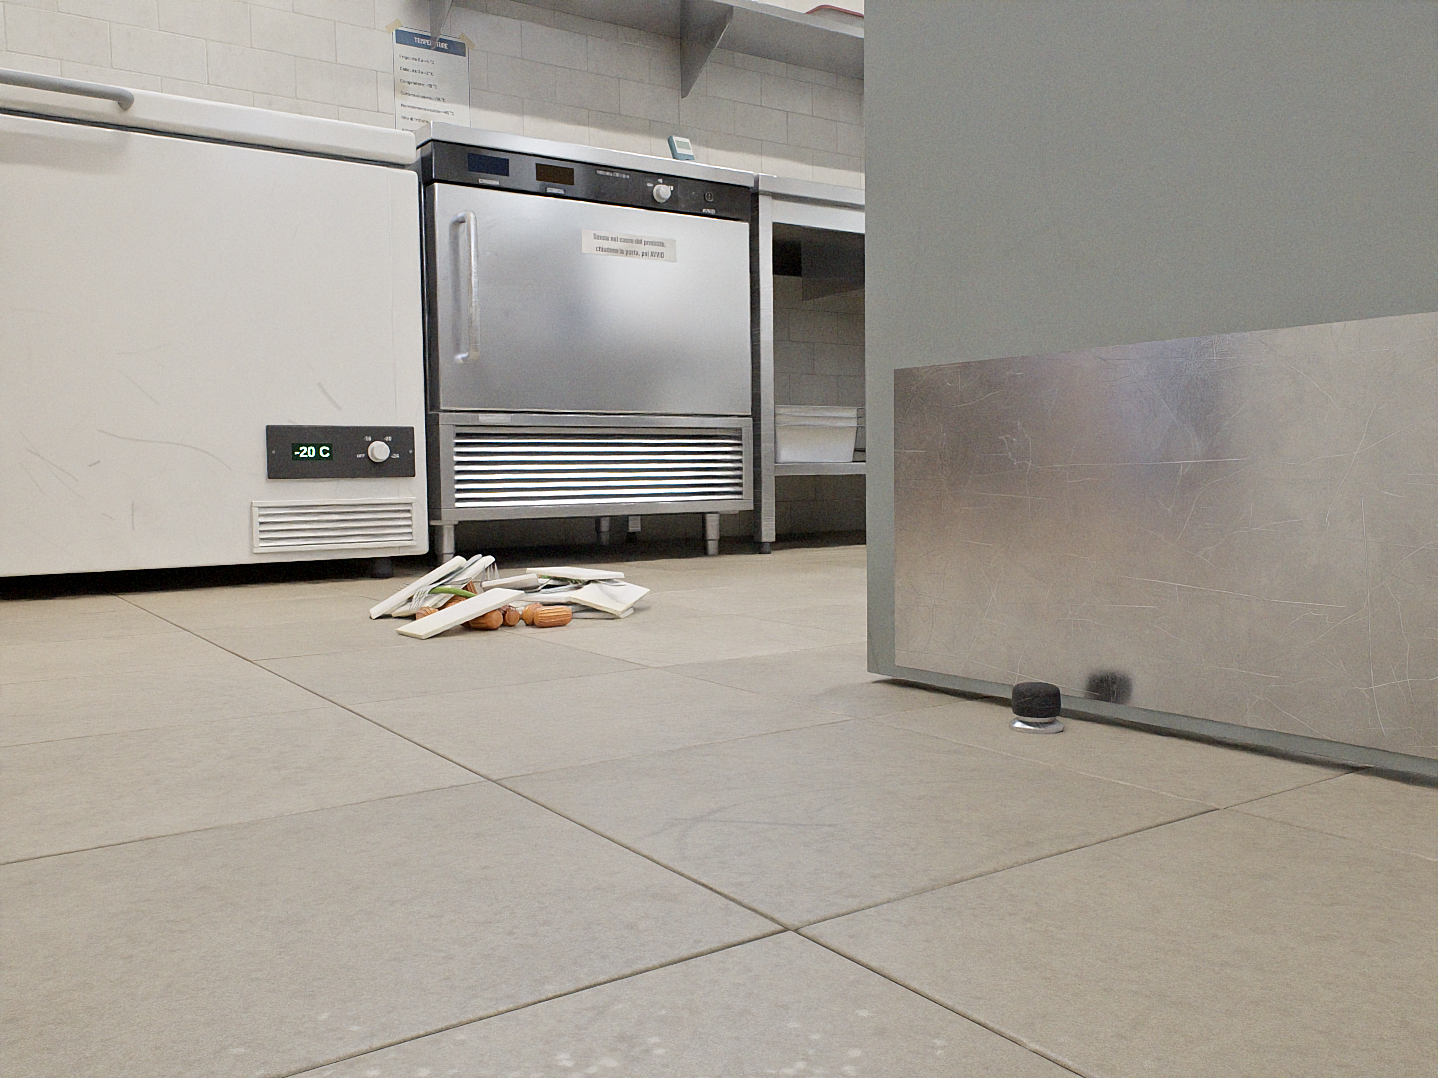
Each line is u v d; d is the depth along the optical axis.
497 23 3.260
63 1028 0.465
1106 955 0.518
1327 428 0.814
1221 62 0.865
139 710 1.087
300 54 2.976
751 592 2.044
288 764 0.877
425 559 2.922
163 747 0.938
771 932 0.549
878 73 1.137
